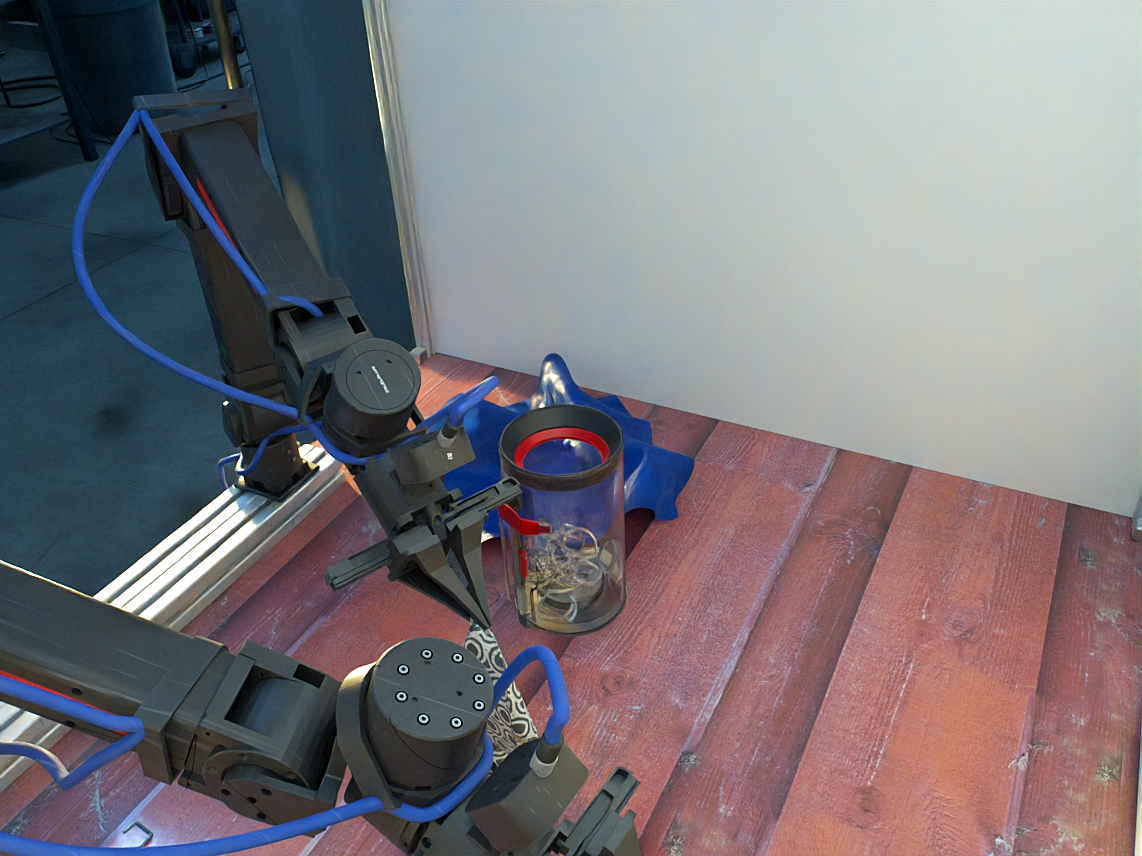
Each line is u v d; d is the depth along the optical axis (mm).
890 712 883
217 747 511
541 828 447
